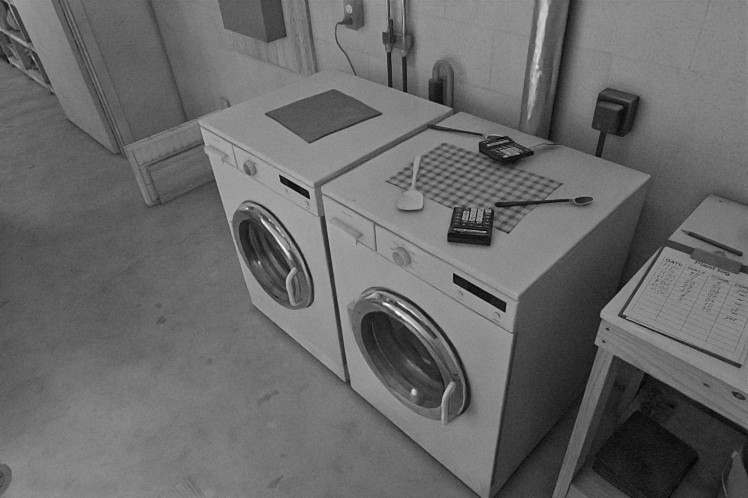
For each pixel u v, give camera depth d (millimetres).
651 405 1760
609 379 1329
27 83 5037
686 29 1309
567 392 1846
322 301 1887
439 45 1887
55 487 1865
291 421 2012
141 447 1966
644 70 1427
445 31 1839
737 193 1407
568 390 1843
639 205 1483
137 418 2065
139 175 3099
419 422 1789
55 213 3242
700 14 1273
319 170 1573
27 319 2534
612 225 1382
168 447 1959
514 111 1792
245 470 1871
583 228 1283
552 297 1286
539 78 1557
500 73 1760
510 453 1644
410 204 1403
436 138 1683
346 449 1909
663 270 1217
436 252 1258
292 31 2437
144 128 3722
